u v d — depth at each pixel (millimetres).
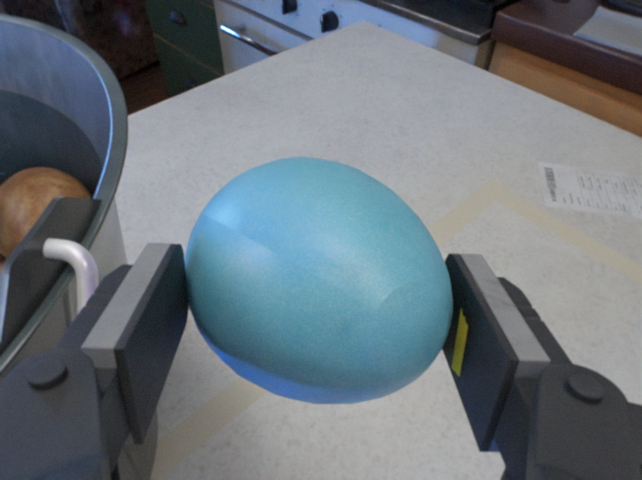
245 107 611
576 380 66
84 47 210
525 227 457
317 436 322
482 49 863
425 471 306
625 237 447
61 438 55
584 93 774
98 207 137
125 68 2426
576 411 62
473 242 445
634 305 393
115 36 2300
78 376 64
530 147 547
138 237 453
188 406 338
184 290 108
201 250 102
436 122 583
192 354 366
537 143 552
